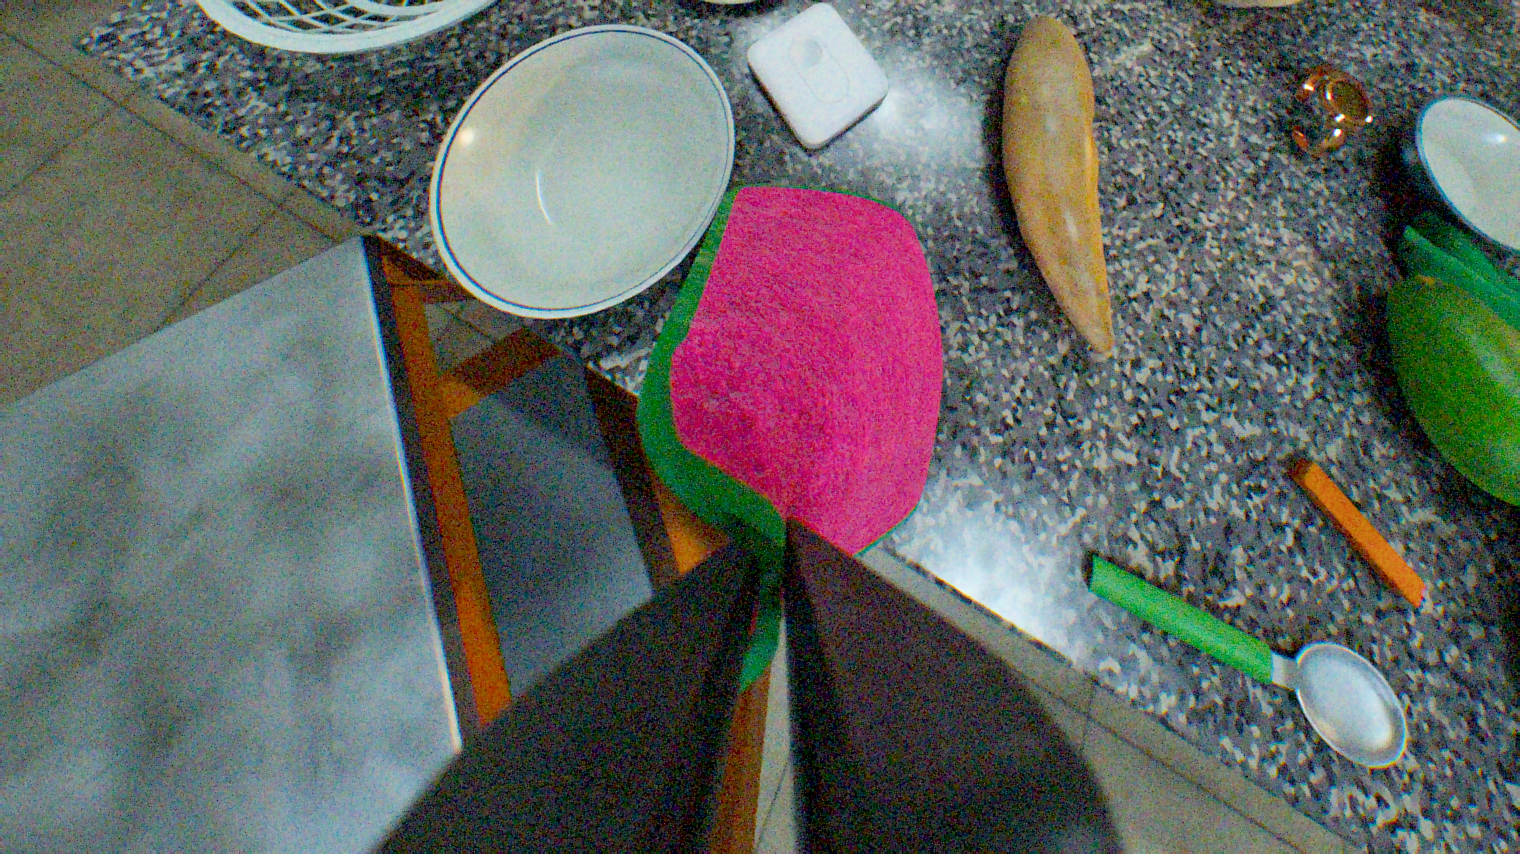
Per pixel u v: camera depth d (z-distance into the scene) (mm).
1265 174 357
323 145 296
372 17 331
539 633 556
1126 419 285
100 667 225
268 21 284
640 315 279
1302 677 246
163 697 223
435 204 251
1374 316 325
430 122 308
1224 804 777
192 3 321
